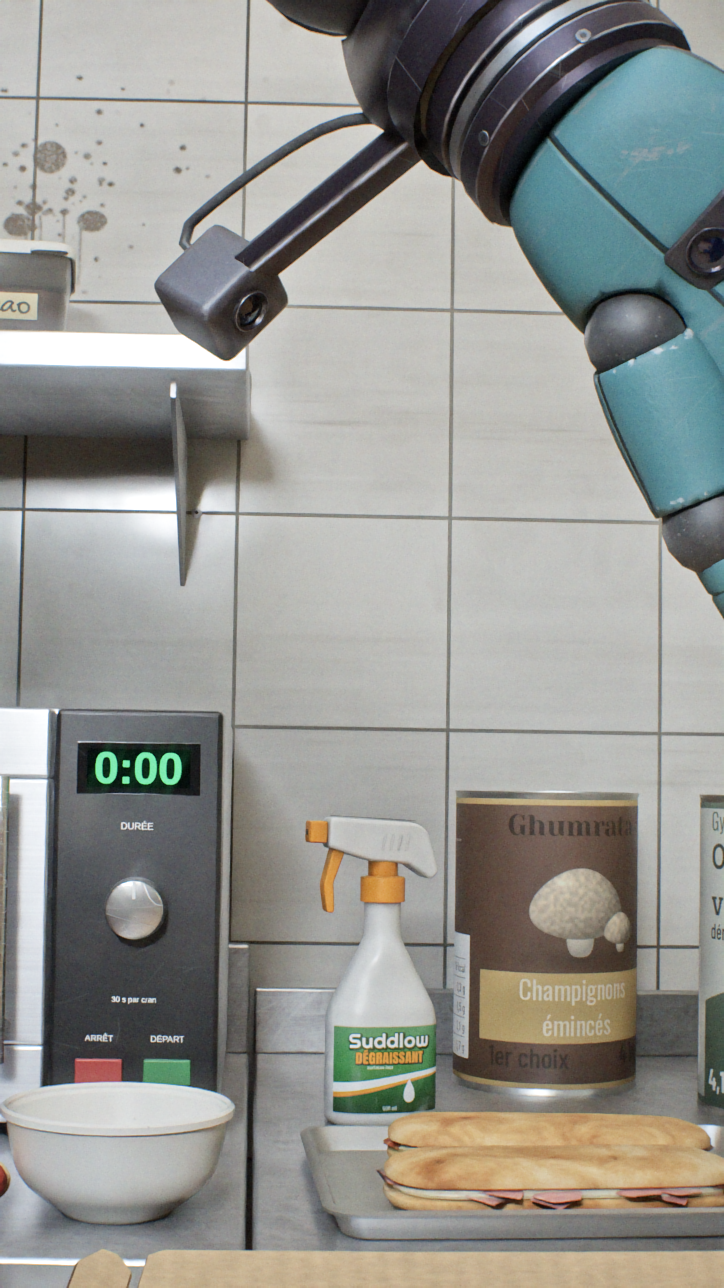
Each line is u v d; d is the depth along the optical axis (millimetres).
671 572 1627
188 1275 800
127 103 1638
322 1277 802
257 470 1619
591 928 1383
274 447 1621
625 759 1614
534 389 1634
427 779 1606
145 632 1606
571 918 1379
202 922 1166
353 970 1256
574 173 369
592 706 1616
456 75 378
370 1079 1237
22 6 1641
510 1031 1382
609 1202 963
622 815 1407
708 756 1617
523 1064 1375
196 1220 970
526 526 1625
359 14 421
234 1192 1038
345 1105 1236
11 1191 1027
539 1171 967
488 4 373
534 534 1625
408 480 1624
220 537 1614
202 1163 956
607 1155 994
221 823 1174
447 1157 987
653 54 366
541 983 1376
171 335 1345
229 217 1635
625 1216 932
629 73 365
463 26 376
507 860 1393
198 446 1619
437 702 1611
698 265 373
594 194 369
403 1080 1242
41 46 1639
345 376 1628
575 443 1632
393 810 1603
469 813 1426
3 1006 1118
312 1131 1143
